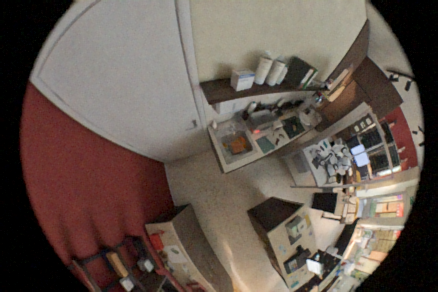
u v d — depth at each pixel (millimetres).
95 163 317
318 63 560
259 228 797
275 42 374
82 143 225
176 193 1457
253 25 267
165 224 567
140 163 930
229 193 1520
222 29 275
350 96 1097
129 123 539
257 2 137
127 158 726
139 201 645
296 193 1487
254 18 227
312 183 1558
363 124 862
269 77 515
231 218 1314
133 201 568
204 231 1177
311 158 1075
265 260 816
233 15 210
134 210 518
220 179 1626
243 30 294
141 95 425
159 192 1078
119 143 618
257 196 1498
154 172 1174
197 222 1134
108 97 288
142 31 150
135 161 847
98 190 265
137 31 137
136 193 661
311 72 461
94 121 307
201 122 948
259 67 446
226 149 1104
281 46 403
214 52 389
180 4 111
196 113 811
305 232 500
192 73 454
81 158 198
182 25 203
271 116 916
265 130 1072
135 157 869
